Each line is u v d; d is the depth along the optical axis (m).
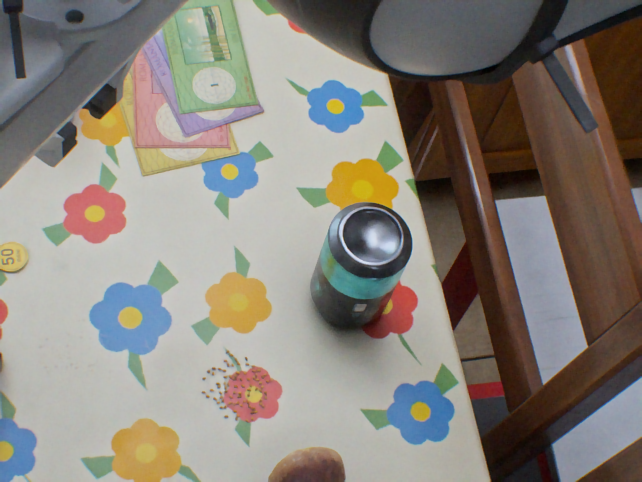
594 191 0.878
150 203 0.964
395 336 0.945
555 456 1.041
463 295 1.262
